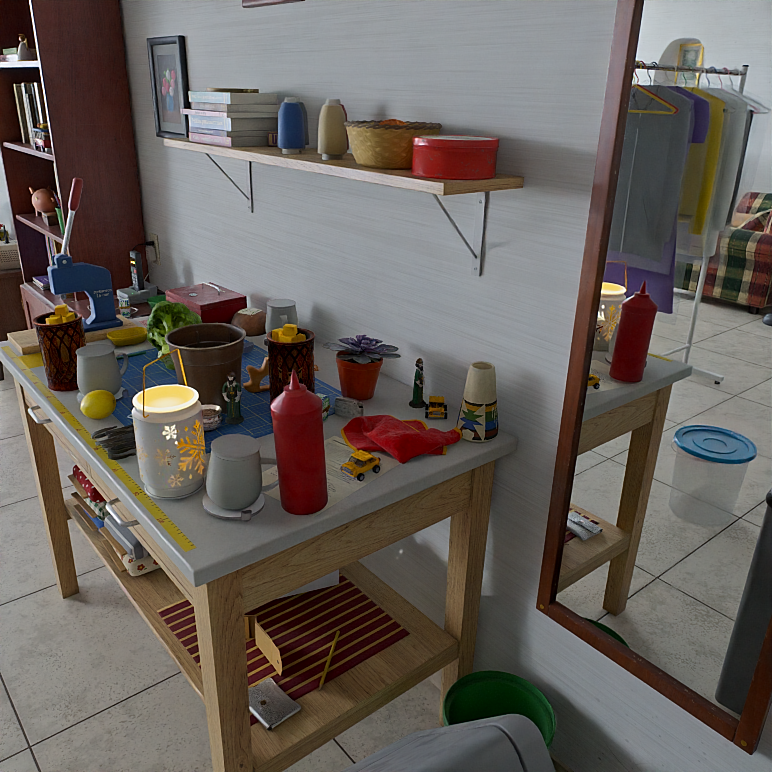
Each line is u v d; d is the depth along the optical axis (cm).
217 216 220.5
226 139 169.2
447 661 158.0
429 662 153.0
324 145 143.4
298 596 170.2
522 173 125.7
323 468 112.6
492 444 138.1
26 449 296.7
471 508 143.9
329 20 156.9
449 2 129.5
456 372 151.4
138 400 113.2
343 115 142.5
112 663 188.7
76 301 248.3
